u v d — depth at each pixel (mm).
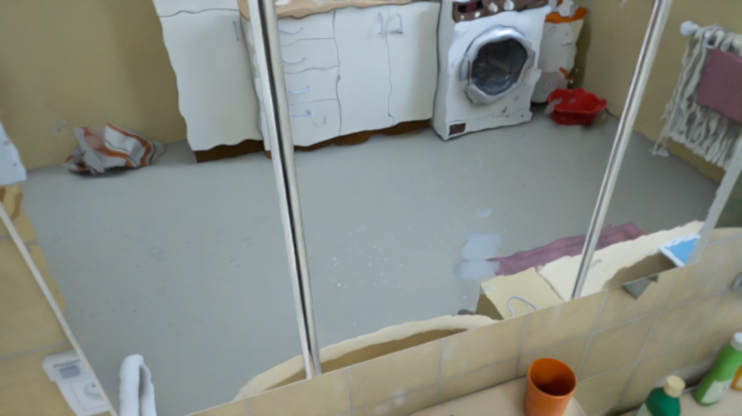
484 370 902
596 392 1098
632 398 1177
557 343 931
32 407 618
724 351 1117
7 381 585
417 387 864
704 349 1154
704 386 1170
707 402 1184
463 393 923
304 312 496
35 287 530
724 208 817
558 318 885
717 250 930
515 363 923
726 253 946
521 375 954
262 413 768
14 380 587
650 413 1045
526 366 942
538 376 887
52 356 581
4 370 575
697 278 964
